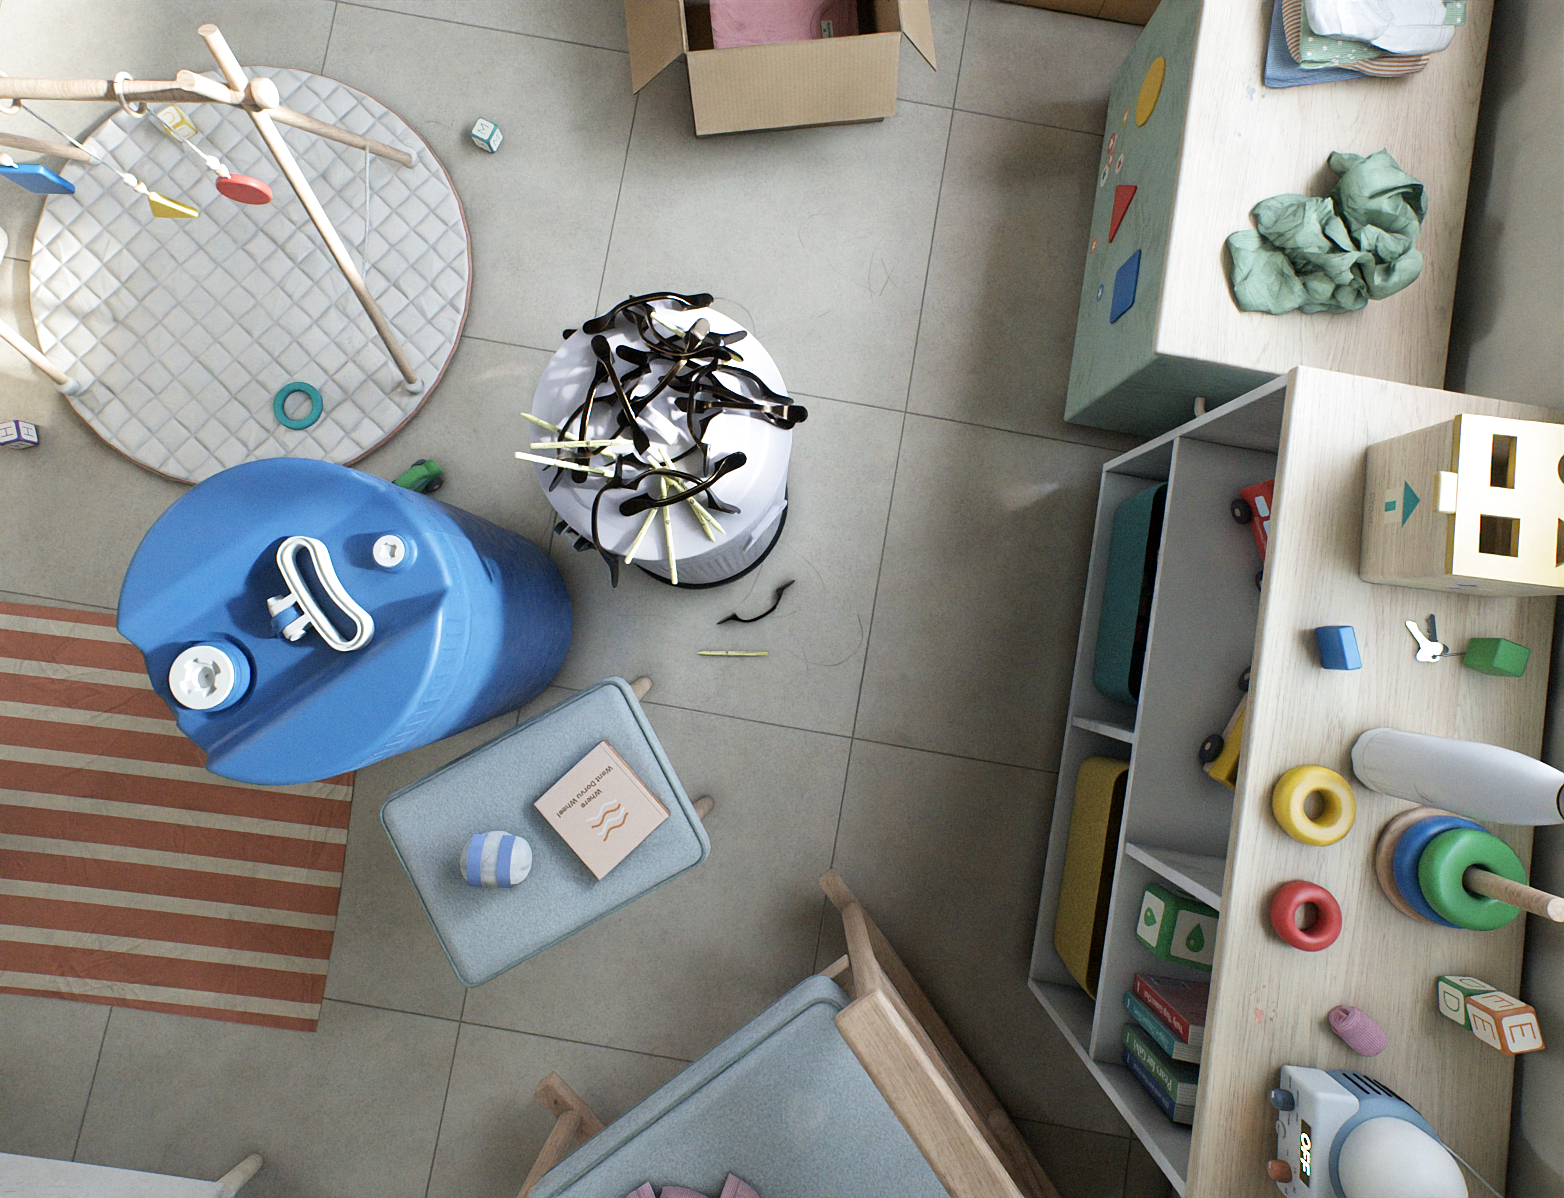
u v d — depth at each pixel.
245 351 1.599
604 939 1.552
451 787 1.238
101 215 1.614
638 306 1.050
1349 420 0.980
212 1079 1.528
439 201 1.623
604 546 1.037
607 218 1.647
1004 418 1.627
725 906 1.559
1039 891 1.566
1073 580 1.607
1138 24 1.687
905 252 1.649
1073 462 1.623
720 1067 1.109
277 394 1.582
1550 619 0.966
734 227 1.648
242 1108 1.525
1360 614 0.964
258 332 1.602
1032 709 1.589
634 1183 1.090
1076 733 1.529
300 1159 1.520
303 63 1.663
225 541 0.935
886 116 1.528
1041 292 1.646
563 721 1.247
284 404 1.593
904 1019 1.214
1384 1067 0.930
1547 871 0.944
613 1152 1.098
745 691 1.586
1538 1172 0.907
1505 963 0.939
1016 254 1.651
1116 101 1.571
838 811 1.573
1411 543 0.891
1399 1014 0.934
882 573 1.604
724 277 1.641
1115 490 1.561
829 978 1.172
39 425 1.607
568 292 1.636
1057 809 1.520
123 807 1.556
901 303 1.641
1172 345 1.158
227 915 1.544
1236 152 1.178
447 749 1.573
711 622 1.595
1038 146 1.667
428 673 0.931
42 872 1.547
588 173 1.653
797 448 1.619
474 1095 1.531
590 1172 1.097
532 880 1.230
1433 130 1.183
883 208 1.654
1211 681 1.255
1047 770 1.582
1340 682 0.959
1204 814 1.241
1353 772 0.952
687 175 1.655
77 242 1.610
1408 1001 0.935
